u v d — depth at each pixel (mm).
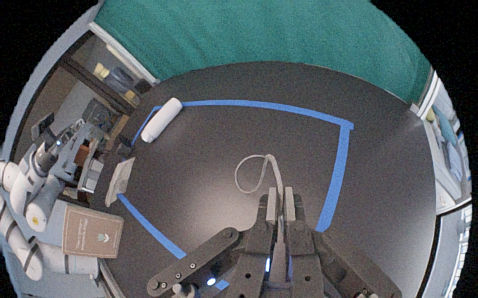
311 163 274
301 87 329
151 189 425
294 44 289
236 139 354
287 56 354
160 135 490
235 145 350
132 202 453
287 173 288
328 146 268
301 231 70
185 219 348
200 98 467
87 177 1128
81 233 289
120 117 3572
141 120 623
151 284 58
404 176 177
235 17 237
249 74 419
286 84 350
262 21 235
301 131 298
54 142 134
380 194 202
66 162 2492
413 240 139
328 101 289
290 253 62
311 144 283
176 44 410
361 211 215
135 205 441
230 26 286
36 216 123
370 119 235
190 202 354
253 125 348
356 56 193
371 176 218
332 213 237
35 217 119
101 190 625
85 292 1136
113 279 409
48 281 549
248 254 62
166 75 678
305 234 68
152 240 373
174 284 59
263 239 72
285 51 335
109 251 397
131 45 380
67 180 2696
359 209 217
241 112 374
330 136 270
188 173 381
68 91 1364
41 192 155
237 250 78
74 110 2051
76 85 1604
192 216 342
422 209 136
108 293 411
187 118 455
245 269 56
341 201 236
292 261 53
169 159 427
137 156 520
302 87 328
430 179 125
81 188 1081
